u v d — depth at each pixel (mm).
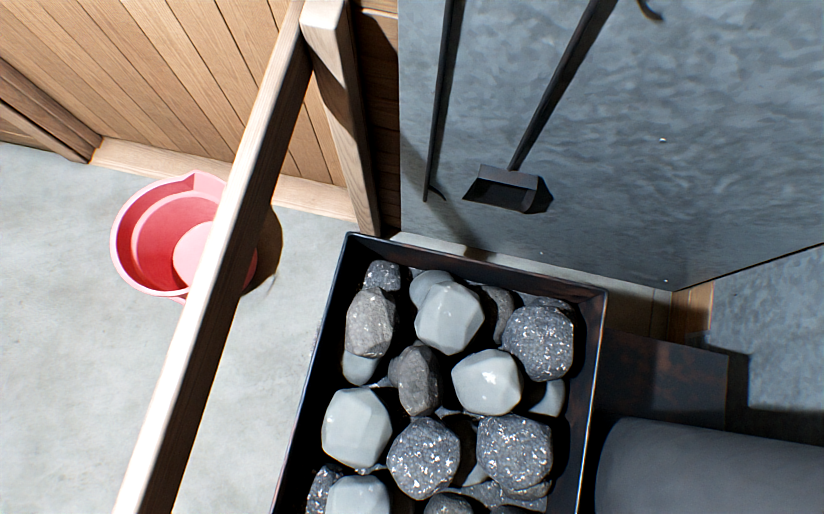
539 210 996
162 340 1343
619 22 491
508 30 537
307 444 566
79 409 1299
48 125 1291
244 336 1346
